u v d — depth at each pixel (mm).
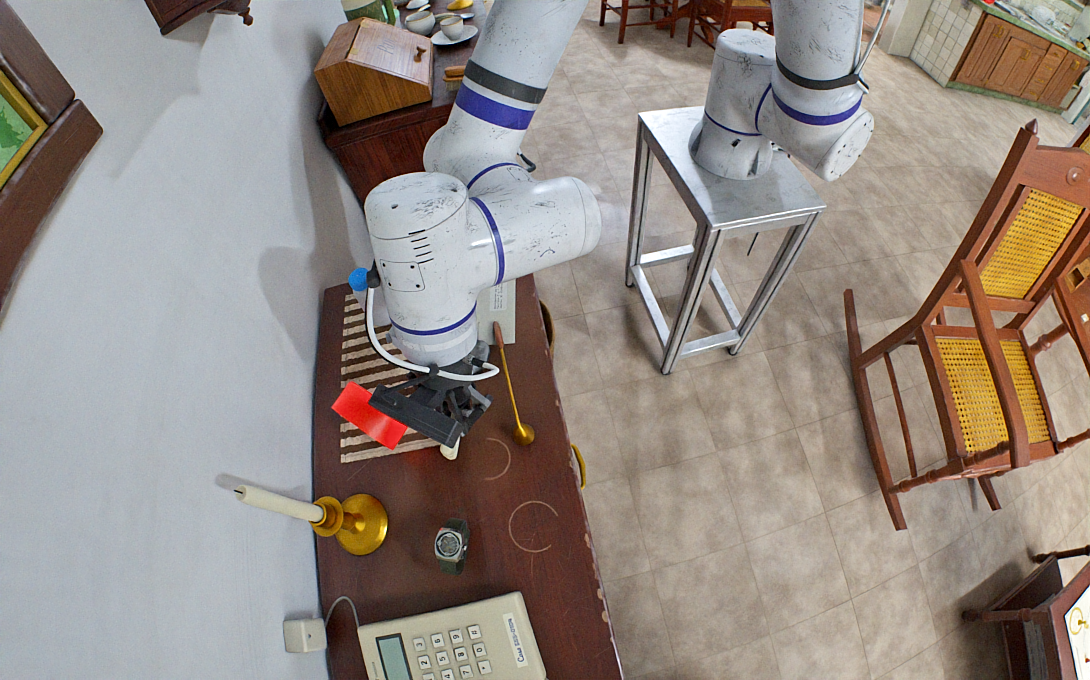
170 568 292
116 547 235
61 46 173
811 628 1066
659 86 2308
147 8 277
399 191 360
